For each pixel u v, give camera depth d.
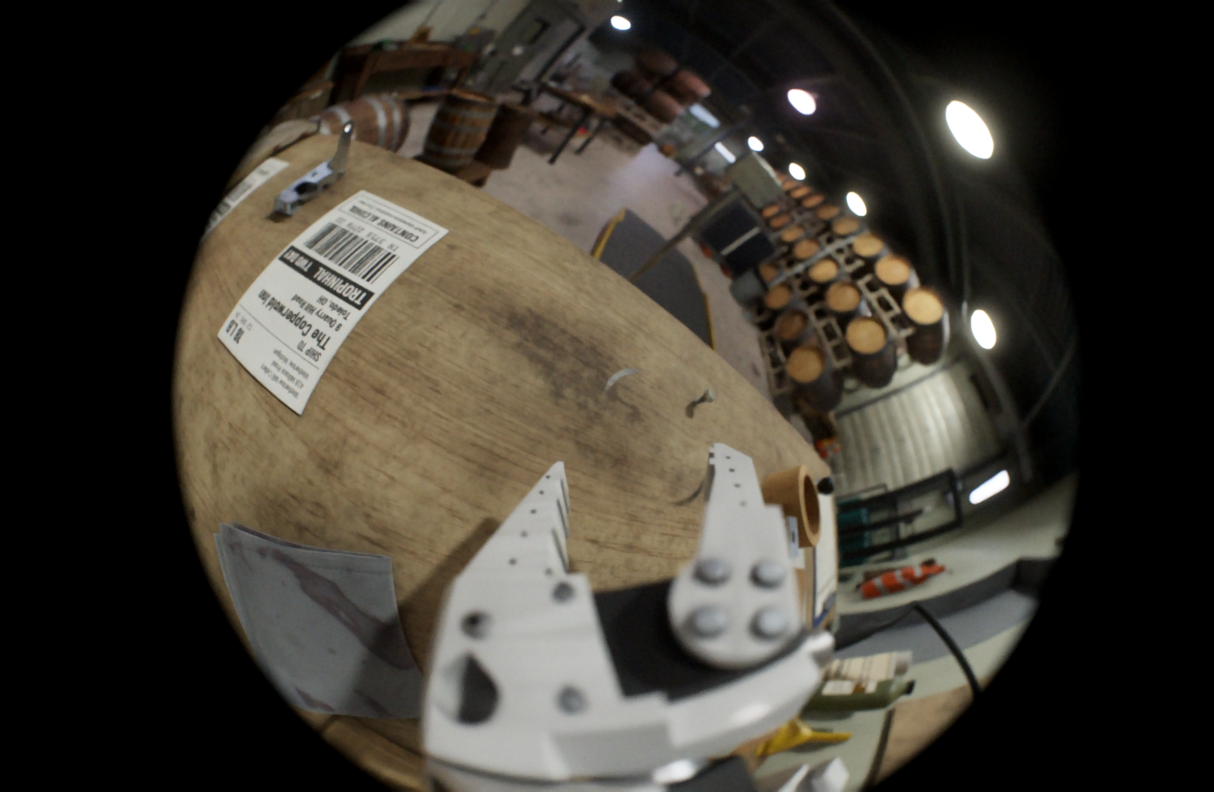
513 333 0.147
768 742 0.111
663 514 0.172
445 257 0.129
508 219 0.175
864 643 0.601
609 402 0.177
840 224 2.937
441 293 0.122
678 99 3.988
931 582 0.680
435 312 0.117
